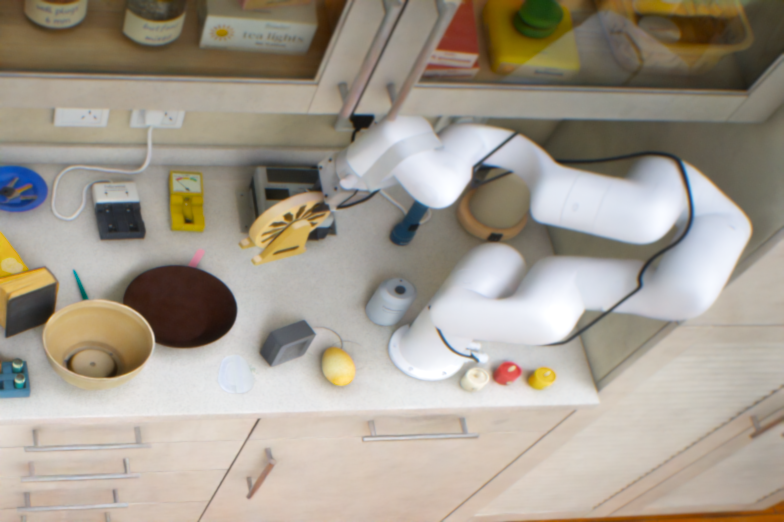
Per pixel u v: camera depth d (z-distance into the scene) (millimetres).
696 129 1771
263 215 1810
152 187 2112
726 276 1574
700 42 1637
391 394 2007
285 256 1922
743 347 1953
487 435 2232
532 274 1718
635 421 2251
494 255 1769
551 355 2091
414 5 1336
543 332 1689
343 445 2209
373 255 2123
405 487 2488
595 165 2043
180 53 1496
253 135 2095
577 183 1556
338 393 1992
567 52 1551
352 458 2283
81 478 2133
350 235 2134
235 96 1460
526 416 2155
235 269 2065
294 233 1848
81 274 2013
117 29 1497
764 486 2759
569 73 1554
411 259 2132
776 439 2439
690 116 1592
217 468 2264
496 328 1723
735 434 2364
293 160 2161
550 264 1713
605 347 2043
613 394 2092
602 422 2239
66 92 1423
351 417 2077
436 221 2177
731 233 1585
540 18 1519
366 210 2164
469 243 2168
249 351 2000
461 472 2428
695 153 1776
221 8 1458
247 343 2006
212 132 2075
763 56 1591
